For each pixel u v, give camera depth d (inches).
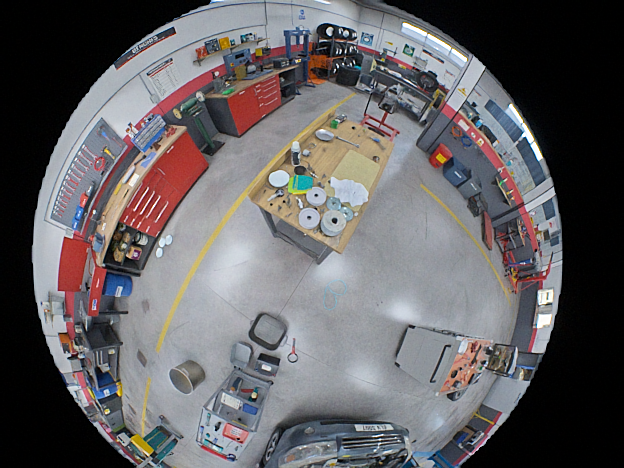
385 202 77.20
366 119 84.94
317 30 43.65
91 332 35.39
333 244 37.89
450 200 79.18
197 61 30.12
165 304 67.01
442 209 77.41
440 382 26.89
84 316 32.07
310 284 69.46
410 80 92.95
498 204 58.44
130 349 59.25
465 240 73.41
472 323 61.83
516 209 38.59
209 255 72.07
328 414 55.91
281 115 92.13
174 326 64.86
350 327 65.61
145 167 43.65
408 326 64.70
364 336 64.61
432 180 81.86
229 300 68.09
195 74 37.95
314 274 70.27
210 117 74.14
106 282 47.25
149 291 68.13
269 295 68.61
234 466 39.66
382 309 66.85
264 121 90.76
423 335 47.70
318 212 39.46
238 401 40.77
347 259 71.44
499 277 66.91
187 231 74.64
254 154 83.65
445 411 46.40
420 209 76.87
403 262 70.97
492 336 56.47
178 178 65.00
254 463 43.02
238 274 70.35
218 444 24.47
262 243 73.00
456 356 28.30
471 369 25.85
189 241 73.55
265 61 61.97
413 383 57.31
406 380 58.21
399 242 72.94
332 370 61.63
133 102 21.71
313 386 59.99
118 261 51.90
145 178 46.19
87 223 31.84
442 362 31.37
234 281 69.75
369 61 92.79
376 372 60.53
